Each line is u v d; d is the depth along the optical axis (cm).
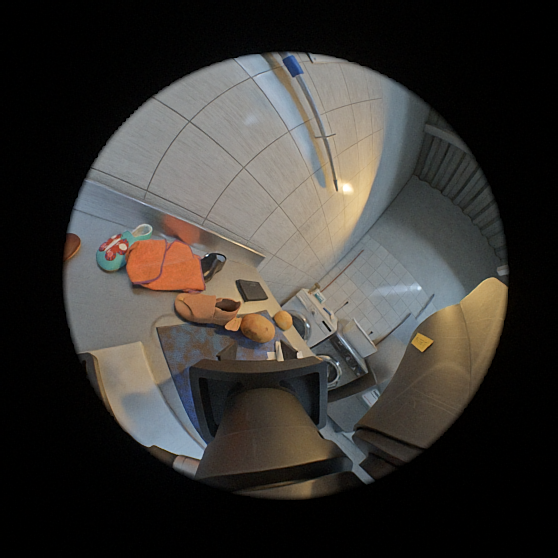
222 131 9.5
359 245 145.2
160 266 11.9
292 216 45.8
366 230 133.4
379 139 20.4
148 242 10.3
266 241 49.0
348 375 72.4
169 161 7.9
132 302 6.3
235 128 10.2
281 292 109.6
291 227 51.0
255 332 19.4
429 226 75.8
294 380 6.2
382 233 126.4
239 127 10.4
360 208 73.8
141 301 7.8
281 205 38.3
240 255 41.8
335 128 16.3
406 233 103.0
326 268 142.9
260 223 39.7
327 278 164.9
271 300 41.9
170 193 13.6
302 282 125.1
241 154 17.0
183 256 21.0
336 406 58.7
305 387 6.0
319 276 151.3
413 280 92.9
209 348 13.3
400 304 99.9
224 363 5.6
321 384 5.3
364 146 24.9
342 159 30.0
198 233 24.8
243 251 41.3
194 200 19.5
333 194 46.8
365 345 82.2
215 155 13.9
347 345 82.2
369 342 80.5
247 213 33.3
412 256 96.6
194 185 16.6
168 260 15.6
